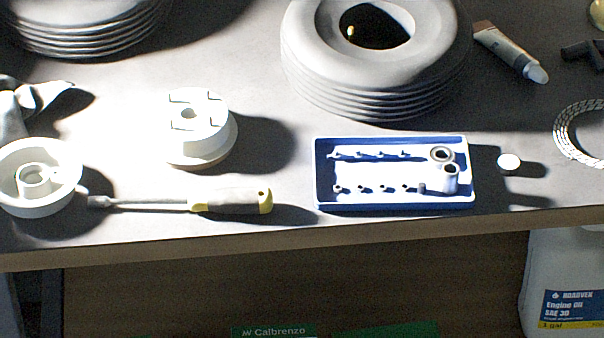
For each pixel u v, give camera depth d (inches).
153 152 70.70
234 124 72.10
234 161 71.16
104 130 72.74
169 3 78.30
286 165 70.96
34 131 72.68
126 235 67.64
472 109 73.87
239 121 73.22
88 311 97.08
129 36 76.07
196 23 78.80
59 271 100.53
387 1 75.66
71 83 74.01
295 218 68.43
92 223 68.19
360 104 71.67
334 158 70.94
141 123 73.11
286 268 99.82
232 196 67.91
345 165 70.75
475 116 73.50
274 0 80.24
